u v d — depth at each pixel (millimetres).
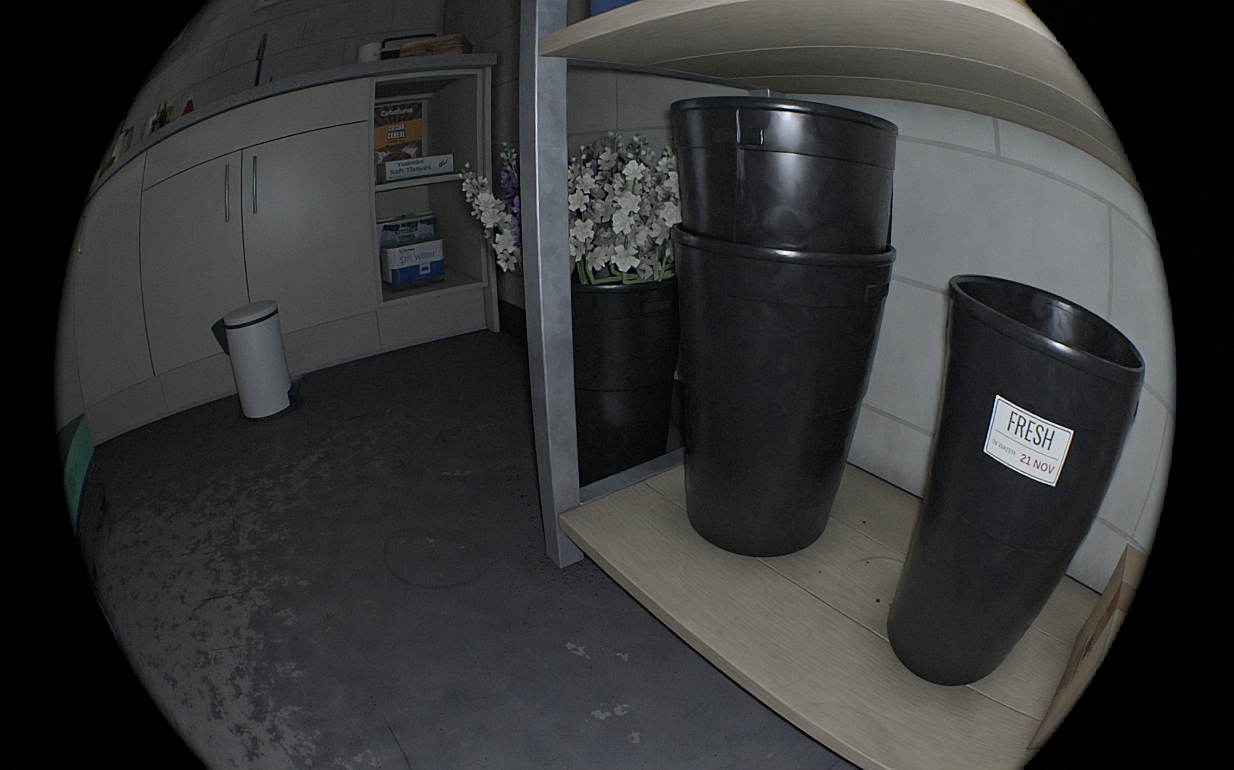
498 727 485
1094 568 399
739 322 500
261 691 447
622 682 556
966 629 347
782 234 453
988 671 356
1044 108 267
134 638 371
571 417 671
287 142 1132
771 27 335
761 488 567
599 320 777
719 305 508
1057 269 436
